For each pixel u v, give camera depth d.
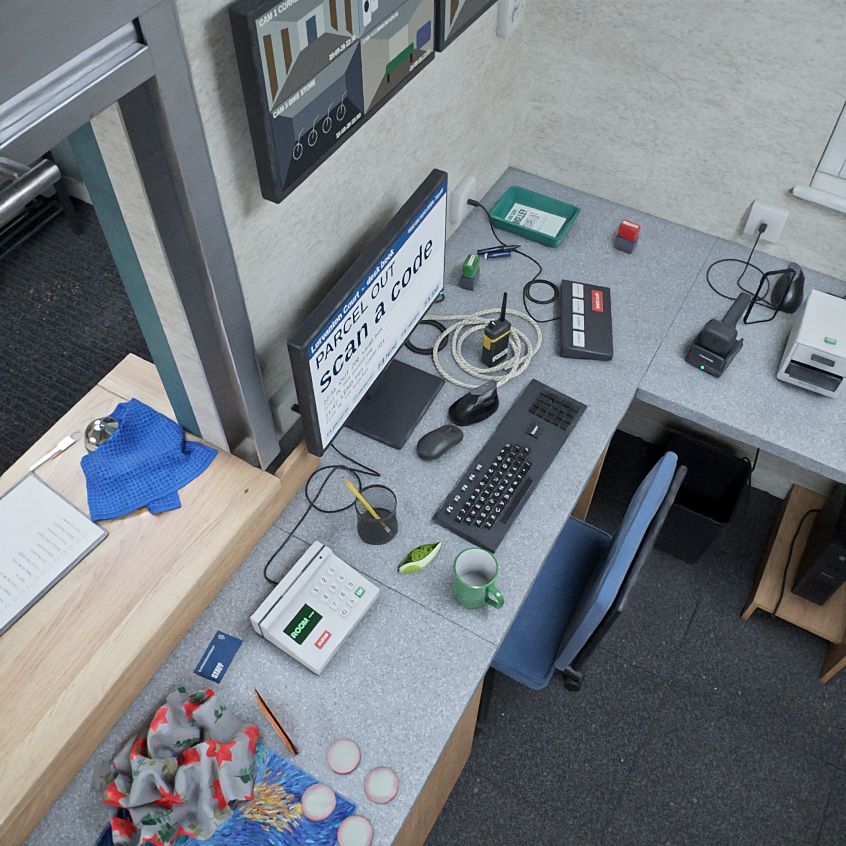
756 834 2.105
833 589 2.277
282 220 1.429
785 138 1.885
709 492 2.612
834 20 1.656
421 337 1.945
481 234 2.169
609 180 2.214
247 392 1.382
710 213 2.127
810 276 2.068
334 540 1.614
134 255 1.236
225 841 1.288
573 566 2.061
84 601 1.398
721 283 2.053
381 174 1.685
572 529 2.130
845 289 2.040
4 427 2.913
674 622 2.463
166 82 0.935
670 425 2.771
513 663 1.919
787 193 1.978
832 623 2.332
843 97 1.753
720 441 2.702
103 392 1.677
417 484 1.693
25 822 1.265
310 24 1.149
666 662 2.388
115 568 1.436
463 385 1.844
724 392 1.840
